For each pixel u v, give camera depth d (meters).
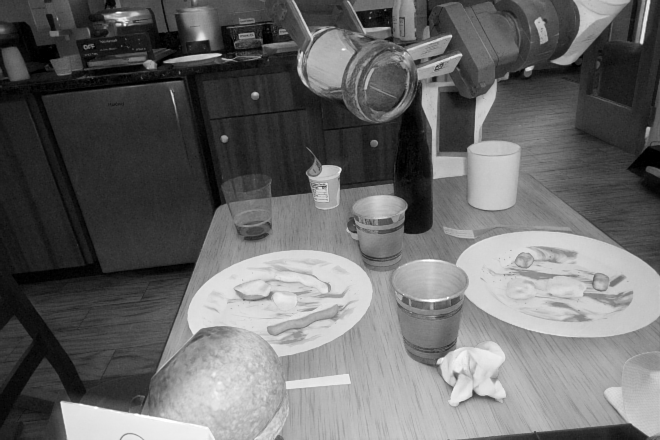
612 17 0.600
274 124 1.936
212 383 0.356
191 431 0.266
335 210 0.867
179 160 1.997
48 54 2.349
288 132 1.954
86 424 0.290
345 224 0.812
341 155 2.009
